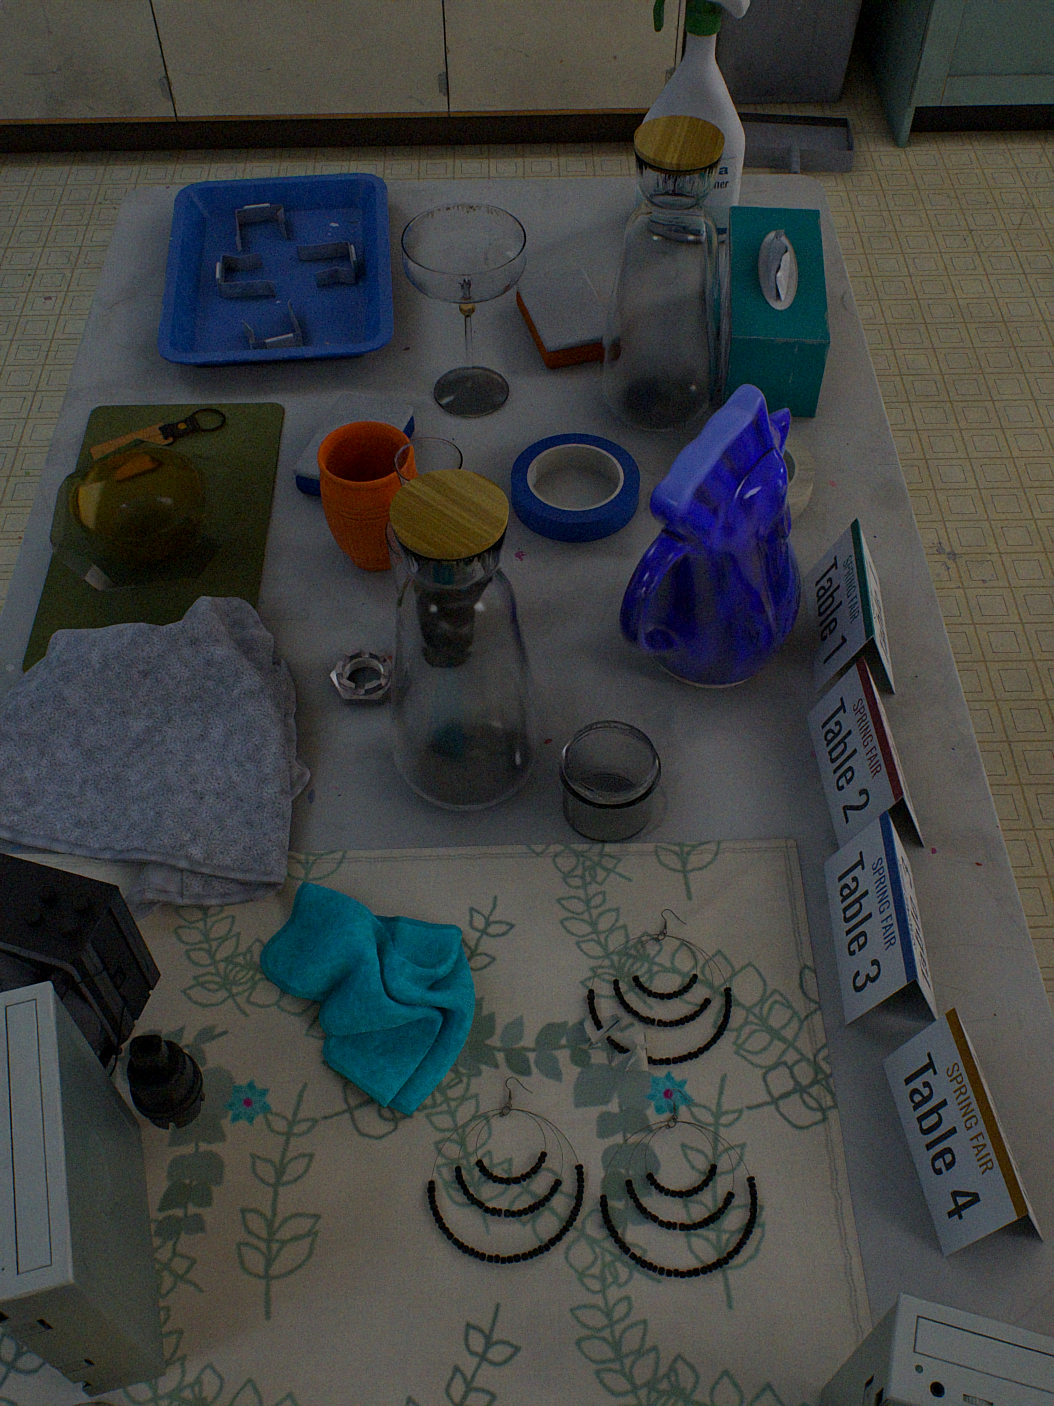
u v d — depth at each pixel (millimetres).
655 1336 755
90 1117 703
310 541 1138
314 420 1232
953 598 2075
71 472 1192
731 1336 754
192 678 981
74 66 2644
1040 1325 757
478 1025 869
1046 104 2849
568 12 2579
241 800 955
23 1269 593
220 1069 853
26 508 2213
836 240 1398
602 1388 739
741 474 896
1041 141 2869
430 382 1263
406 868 941
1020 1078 845
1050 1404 557
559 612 1087
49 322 2516
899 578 1106
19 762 982
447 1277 775
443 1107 836
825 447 1204
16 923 751
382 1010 834
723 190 1343
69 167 2839
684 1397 736
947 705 1026
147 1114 788
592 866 941
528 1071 850
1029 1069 849
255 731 970
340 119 2826
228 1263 781
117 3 2551
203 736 974
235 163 2843
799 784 982
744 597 950
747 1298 767
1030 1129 825
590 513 1122
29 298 2562
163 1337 757
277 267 1370
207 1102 840
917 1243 785
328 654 1062
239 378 1269
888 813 890
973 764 992
